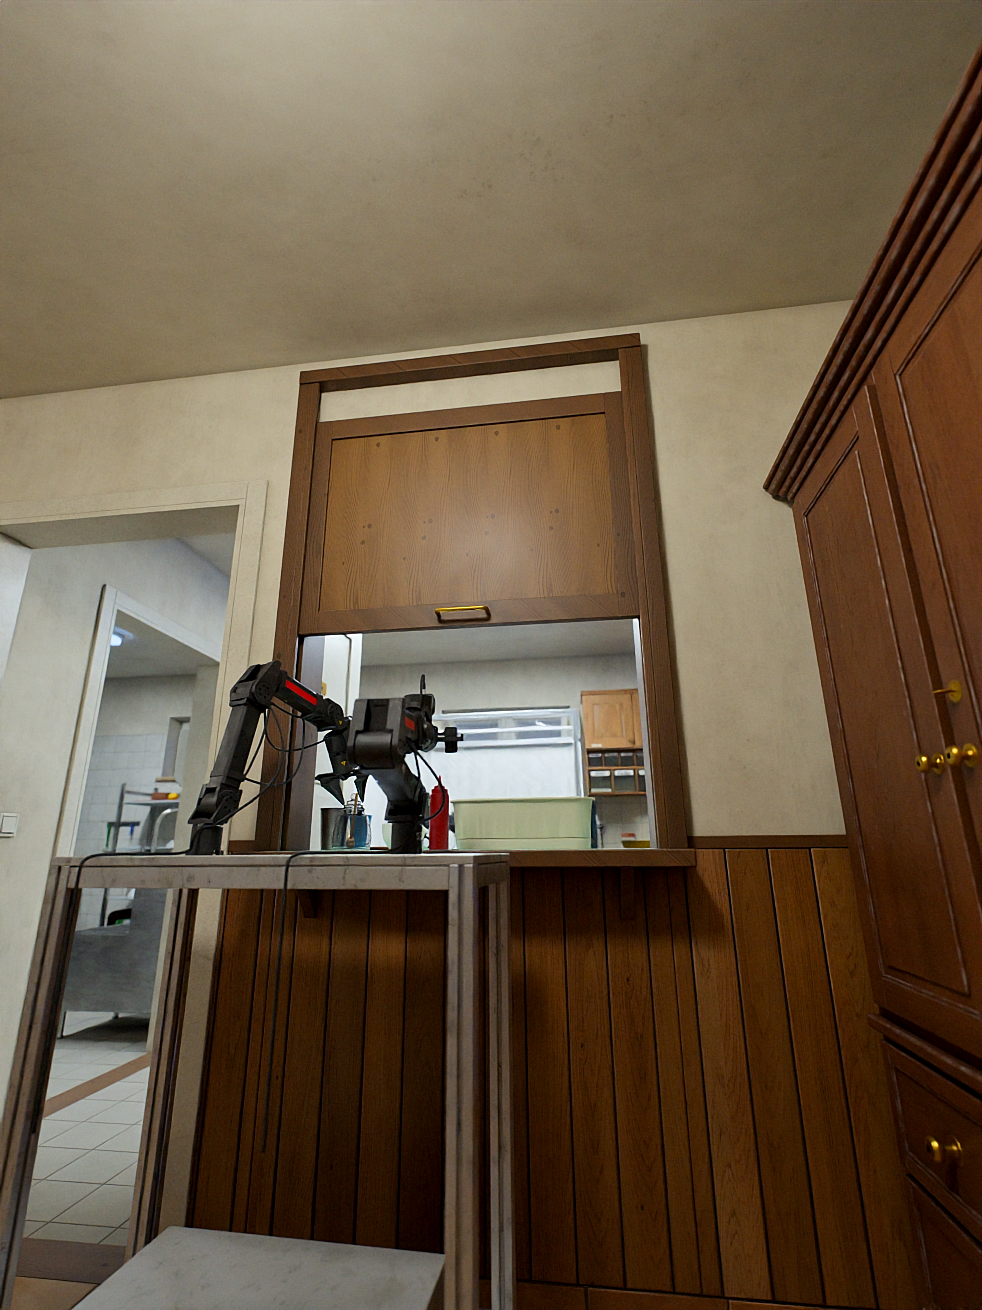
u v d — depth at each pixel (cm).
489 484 188.6
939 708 103.2
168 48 131.0
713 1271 129.3
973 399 90.3
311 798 185.1
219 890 165.7
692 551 175.9
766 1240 129.7
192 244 173.2
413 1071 147.8
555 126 145.5
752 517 176.2
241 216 165.6
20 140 147.7
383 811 429.3
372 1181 142.6
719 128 146.2
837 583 139.3
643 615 167.3
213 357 212.6
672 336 197.4
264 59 132.9
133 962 341.1
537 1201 137.1
